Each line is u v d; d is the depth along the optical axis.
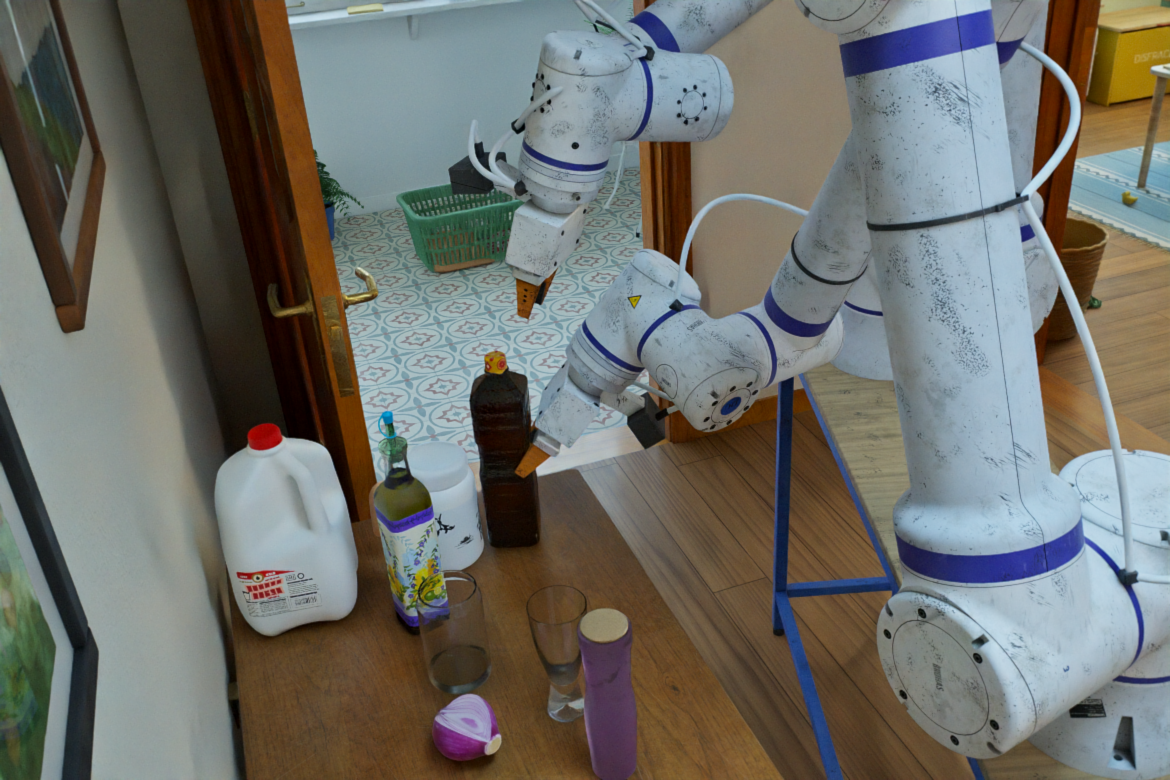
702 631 2.456
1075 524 0.898
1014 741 0.898
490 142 5.229
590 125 1.152
